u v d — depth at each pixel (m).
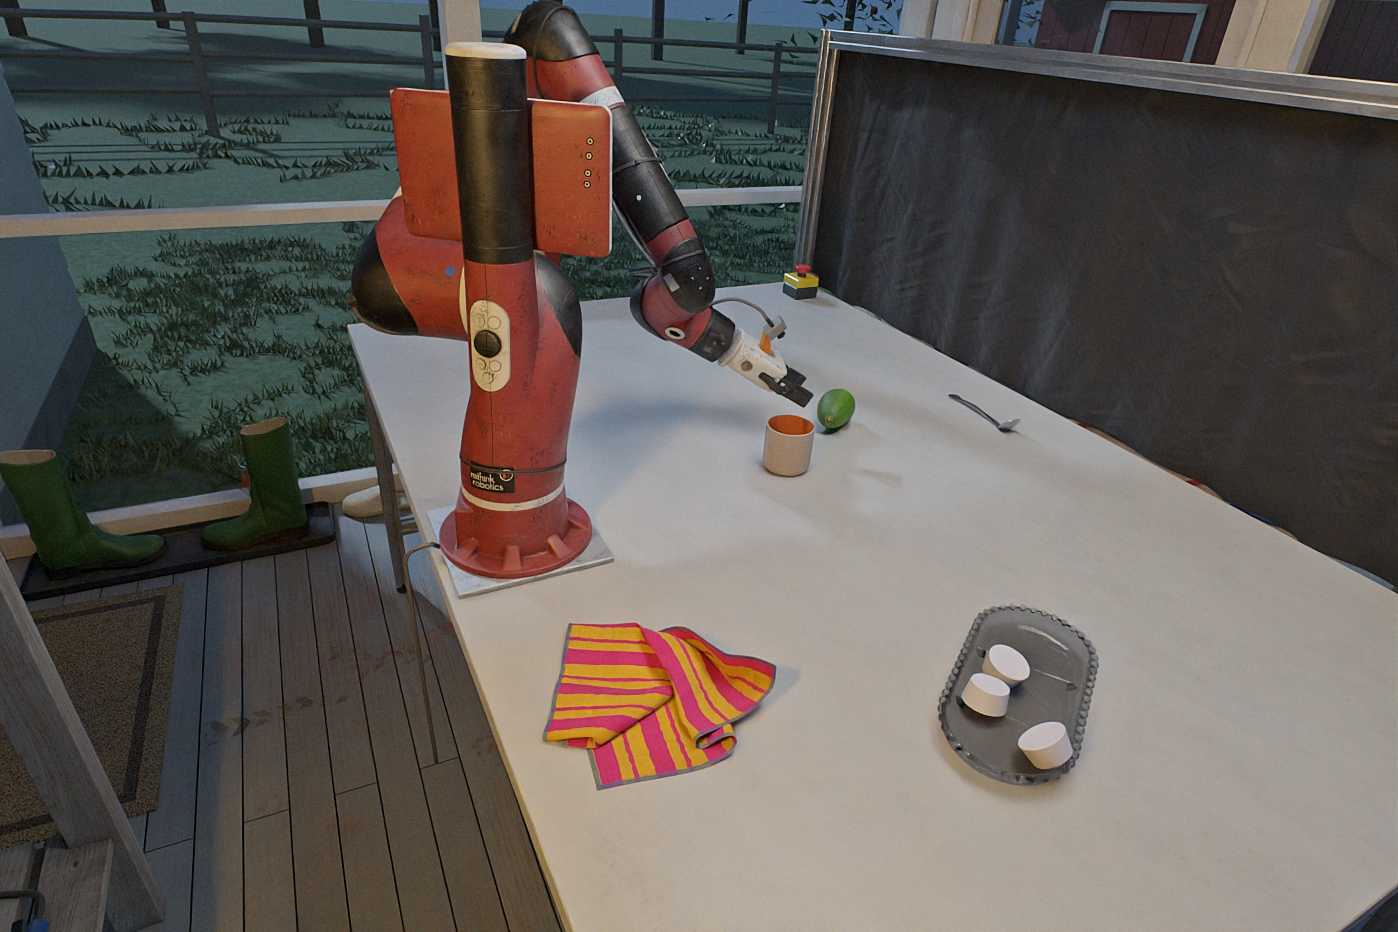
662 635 0.934
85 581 2.111
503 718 0.850
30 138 8.226
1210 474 1.381
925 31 2.611
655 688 0.888
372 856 1.500
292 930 1.372
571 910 0.674
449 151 0.897
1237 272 1.270
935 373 1.765
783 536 1.179
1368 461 1.151
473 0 2.017
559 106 0.853
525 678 0.902
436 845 1.551
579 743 0.822
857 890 0.705
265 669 1.891
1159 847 0.760
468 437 1.008
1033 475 1.387
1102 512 1.293
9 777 1.587
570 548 1.088
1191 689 0.950
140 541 2.185
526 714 0.857
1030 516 1.269
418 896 1.439
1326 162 1.137
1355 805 0.815
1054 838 0.763
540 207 0.907
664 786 0.788
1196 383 1.363
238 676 1.867
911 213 1.885
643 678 0.906
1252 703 0.935
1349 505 1.183
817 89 2.042
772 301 2.136
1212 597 1.111
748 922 0.675
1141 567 1.165
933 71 1.746
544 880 1.483
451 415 1.450
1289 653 1.017
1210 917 0.701
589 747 0.821
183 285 4.576
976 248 1.730
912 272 1.919
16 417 2.710
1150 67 1.282
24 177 3.272
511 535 1.046
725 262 5.730
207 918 1.380
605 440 1.403
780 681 0.922
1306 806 0.811
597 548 1.109
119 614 2.012
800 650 0.969
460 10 2.015
